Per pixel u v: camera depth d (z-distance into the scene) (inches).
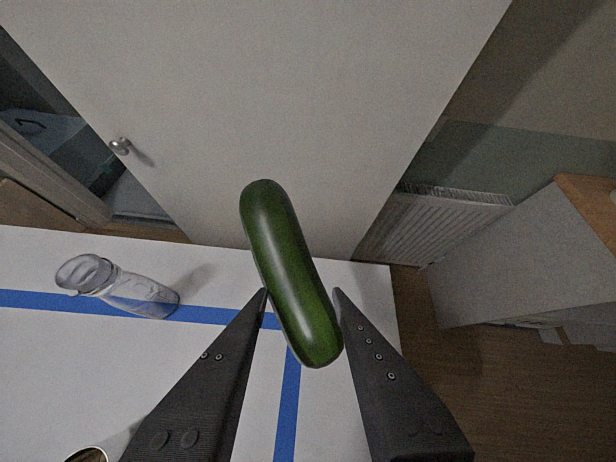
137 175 18.57
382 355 3.55
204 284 18.07
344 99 11.70
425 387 3.03
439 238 38.50
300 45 9.84
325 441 13.47
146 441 2.32
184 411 2.60
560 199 27.80
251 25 9.39
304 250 6.12
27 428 12.63
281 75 10.96
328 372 15.47
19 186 40.05
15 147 36.06
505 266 34.04
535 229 30.32
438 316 48.37
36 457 12.06
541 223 29.65
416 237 38.51
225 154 15.72
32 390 13.53
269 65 10.63
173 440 2.33
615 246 22.40
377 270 20.32
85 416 13.10
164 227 55.07
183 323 16.32
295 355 5.04
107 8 9.35
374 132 13.22
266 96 11.91
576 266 25.41
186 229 26.49
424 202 30.12
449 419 2.64
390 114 12.19
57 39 10.51
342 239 25.32
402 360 3.48
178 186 19.38
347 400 14.70
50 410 13.11
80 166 51.64
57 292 16.69
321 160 15.44
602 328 44.32
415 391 2.96
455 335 47.39
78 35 10.29
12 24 10.17
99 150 55.69
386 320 17.87
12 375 13.83
